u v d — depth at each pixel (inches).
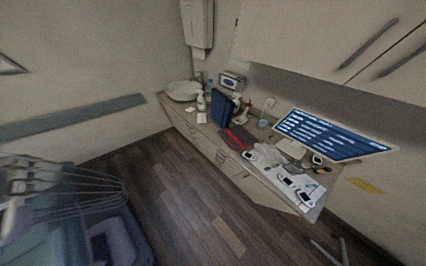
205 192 51.77
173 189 52.10
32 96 29.92
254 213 47.00
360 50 9.70
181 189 52.24
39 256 22.70
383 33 9.18
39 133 36.74
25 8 21.24
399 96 10.50
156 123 64.68
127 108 47.77
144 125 60.52
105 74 35.22
